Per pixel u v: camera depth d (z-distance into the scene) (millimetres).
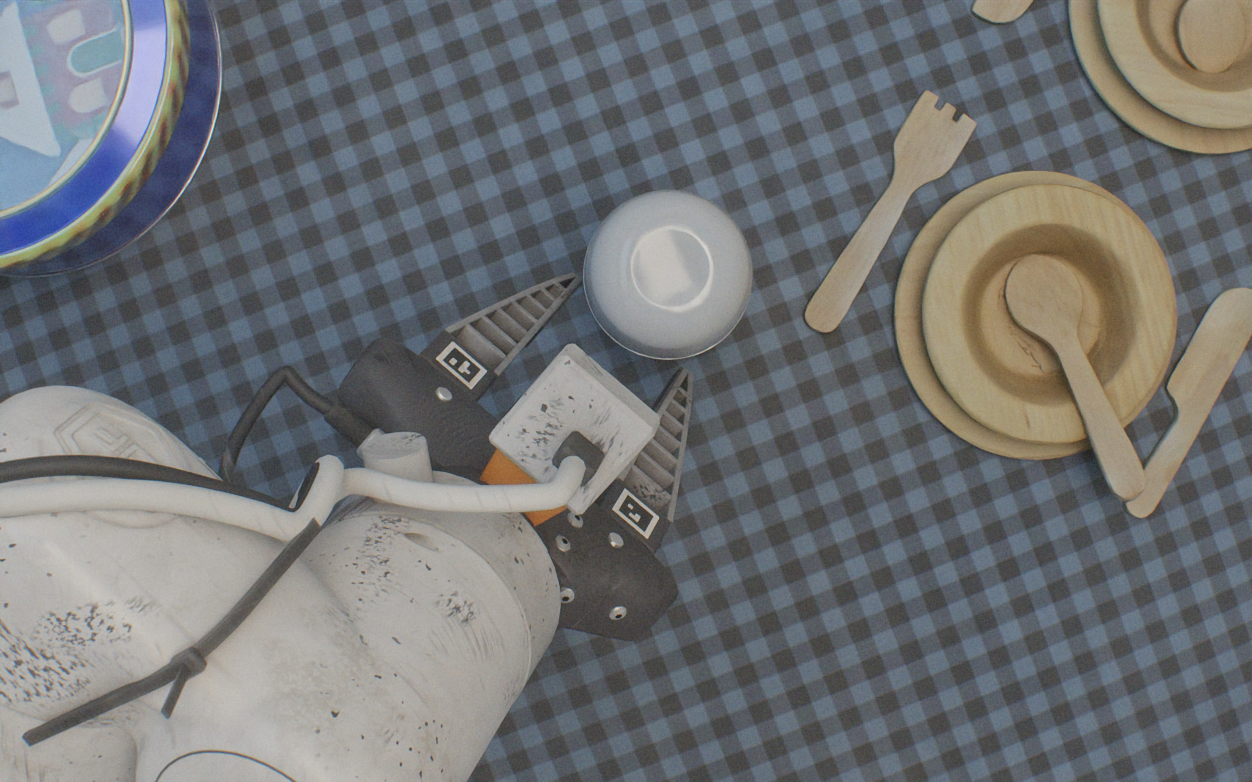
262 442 786
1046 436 752
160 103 703
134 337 787
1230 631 784
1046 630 784
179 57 707
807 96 792
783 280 789
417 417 548
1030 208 756
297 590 422
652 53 793
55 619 390
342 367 787
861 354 788
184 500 401
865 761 782
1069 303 764
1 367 786
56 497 386
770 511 786
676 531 785
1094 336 773
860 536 785
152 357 787
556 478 468
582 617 554
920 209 791
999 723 783
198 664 387
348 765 394
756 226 790
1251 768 782
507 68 792
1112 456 738
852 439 787
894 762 782
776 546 785
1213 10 768
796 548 785
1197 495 787
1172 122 780
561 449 489
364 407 556
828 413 787
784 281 789
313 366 787
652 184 790
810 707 782
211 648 392
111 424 416
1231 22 770
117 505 392
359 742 398
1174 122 780
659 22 793
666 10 793
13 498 384
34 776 418
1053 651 784
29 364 786
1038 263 773
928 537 785
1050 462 787
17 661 398
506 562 484
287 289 788
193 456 437
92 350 787
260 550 424
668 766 781
